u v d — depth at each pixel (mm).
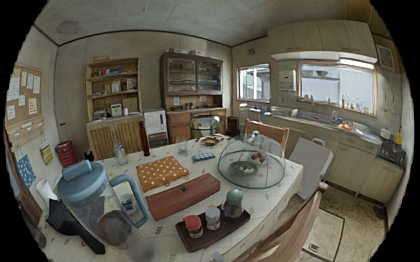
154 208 265
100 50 1097
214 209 245
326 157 777
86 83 985
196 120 1247
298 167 486
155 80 1847
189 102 2324
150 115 1565
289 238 133
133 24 1150
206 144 824
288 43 1219
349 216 375
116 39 1201
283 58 1572
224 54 2529
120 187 371
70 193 54
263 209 299
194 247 193
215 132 1293
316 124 1070
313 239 431
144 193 368
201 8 1097
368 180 378
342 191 736
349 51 485
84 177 86
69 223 92
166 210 276
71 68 833
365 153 482
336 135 855
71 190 58
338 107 1021
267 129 821
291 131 1405
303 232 106
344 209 498
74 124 1106
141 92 1759
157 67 1801
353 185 582
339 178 793
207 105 2386
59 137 900
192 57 1847
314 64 1258
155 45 1649
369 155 423
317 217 621
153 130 1638
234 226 252
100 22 715
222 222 269
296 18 910
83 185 74
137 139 1525
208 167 561
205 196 363
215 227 235
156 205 277
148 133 1602
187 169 507
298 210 230
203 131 1241
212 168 552
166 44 1754
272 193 360
